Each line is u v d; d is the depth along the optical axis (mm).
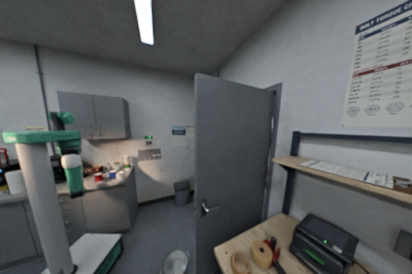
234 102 796
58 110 1460
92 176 1468
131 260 1229
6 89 1252
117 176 1358
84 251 1064
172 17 976
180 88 2088
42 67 1348
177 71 1946
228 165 854
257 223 1133
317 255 496
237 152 875
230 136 823
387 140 455
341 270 429
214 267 953
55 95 1429
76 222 1238
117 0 840
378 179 419
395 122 460
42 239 753
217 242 923
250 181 991
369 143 526
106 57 1556
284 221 800
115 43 1290
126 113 1622
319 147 703
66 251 853
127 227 1477
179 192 2035
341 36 590
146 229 1619
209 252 901
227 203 907
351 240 505
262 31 1038
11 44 1222
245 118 861
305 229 567
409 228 435
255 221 1112
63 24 1037
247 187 985
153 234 1544
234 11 916
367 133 530
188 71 1941
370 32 503
